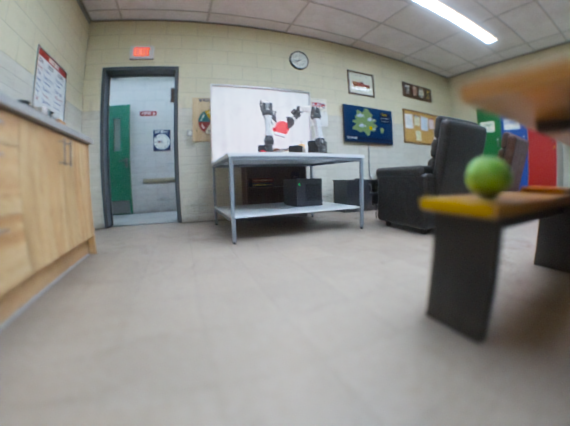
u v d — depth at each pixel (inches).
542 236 45.15
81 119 109.87
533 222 94.00
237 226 119.21
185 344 30.34
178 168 131.25
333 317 37.00
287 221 129.57
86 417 16.60
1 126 28.02
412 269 54.33
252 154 84.01
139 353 27.51
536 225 87.35
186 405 20.19
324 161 120.67
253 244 84.51
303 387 22.99
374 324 34.00
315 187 112.76
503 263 50.88
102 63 110.95
